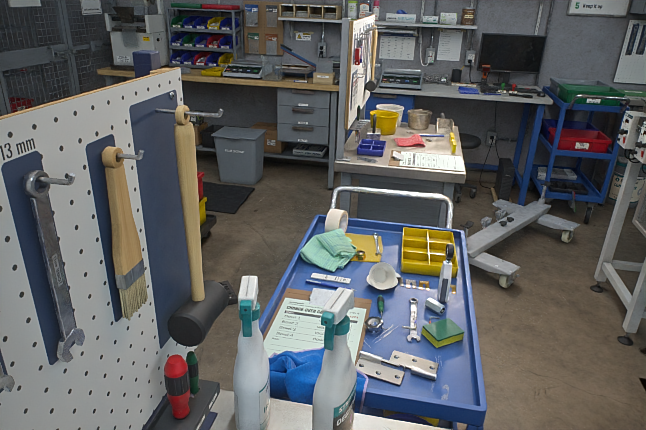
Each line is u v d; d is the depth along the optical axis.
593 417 2.069
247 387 0.774
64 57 4.030
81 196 0.466
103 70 4.257
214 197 4.064
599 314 2.752
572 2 3.955
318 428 0.777
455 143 2.352
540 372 2.308
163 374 0.674
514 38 4.020
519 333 2.571
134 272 0.540
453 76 4.253
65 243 0.451
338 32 4.393
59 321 0.442
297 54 4.204
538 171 4.339
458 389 1.021
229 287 2.811
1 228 0.378
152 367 0.641
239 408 0.793
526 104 4.235
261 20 4.456
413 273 1.435
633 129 2.488
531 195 4.383
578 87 3.787
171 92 0.609
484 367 2.326
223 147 4.267
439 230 1.650
